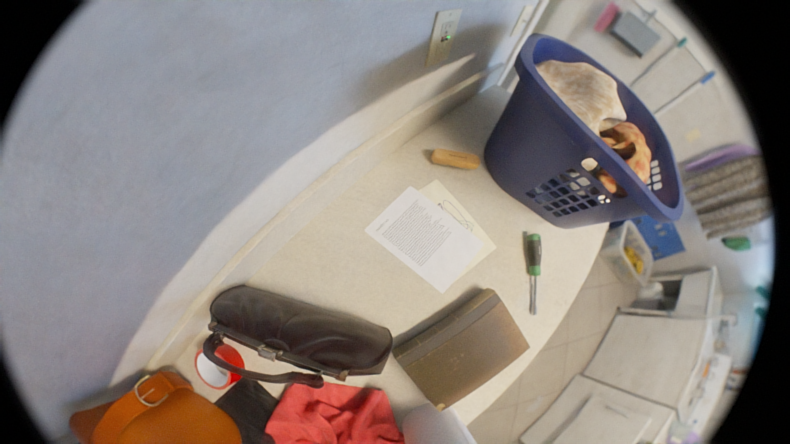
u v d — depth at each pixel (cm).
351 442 33.4
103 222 10.6
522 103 26.7
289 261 42.4
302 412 33.9
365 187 45.7
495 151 40.9
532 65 20.4
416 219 44.2
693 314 49.2
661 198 21.7
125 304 17.4
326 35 14.3
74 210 7.3
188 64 8.6
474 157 43.2
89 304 11.8
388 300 41.1
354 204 44.9
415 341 36.1
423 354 34.7
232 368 19.8
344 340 29.2
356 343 29.6
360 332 32.4
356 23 14.7
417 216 44.4
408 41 21.3
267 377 20.4
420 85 33.6
